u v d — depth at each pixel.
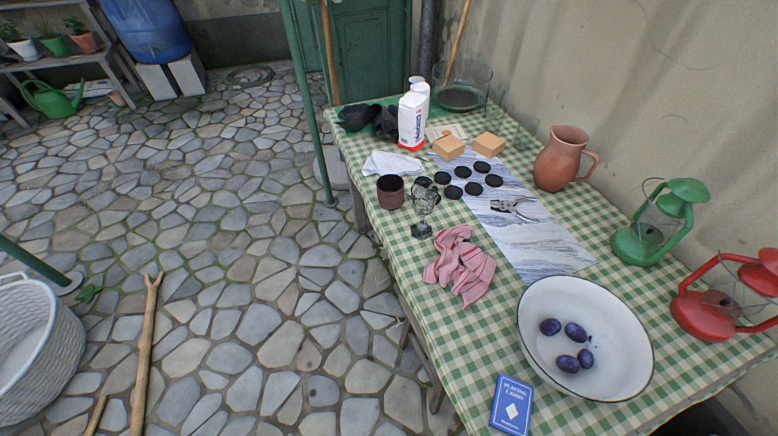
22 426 1.217
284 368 1.359
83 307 1.535
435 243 0.824
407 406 1.261
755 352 0.676
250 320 1.494
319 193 2.069
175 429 1.212
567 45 1.013
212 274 1.661
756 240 0.707
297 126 2.596
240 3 2.996
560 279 0.684
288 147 2.402
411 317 1.038
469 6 1.340
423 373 1.343
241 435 1.196
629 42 0.839
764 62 0.621
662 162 0.845
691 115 0.756
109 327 1.470
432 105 1.356
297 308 1.536
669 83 0.780
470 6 1.414
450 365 0.656
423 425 1.220
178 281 1.631
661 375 0.645
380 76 2.229
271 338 1.440
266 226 1.880
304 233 1.848
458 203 0.968
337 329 1.470
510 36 1.236
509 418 0.577
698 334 0.685
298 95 2.935
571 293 0.701
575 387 0.609
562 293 0.707
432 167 1.082
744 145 0.682
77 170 2.211
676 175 0.822
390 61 2.193
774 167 0.648
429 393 1.294
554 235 0.885
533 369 0.604
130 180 2.152
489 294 0.764
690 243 0.836
